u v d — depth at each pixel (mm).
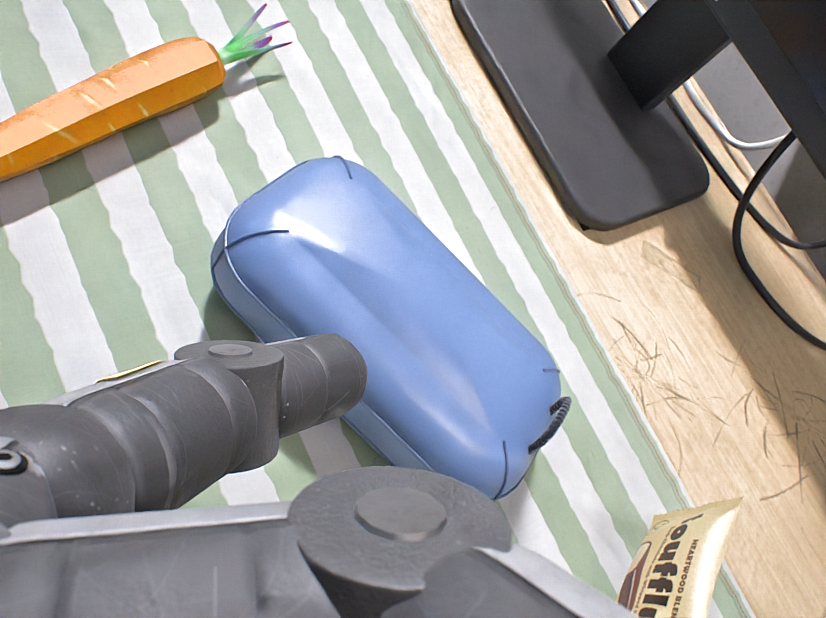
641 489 329
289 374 90
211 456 70
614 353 362
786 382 427
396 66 375
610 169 410
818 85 319
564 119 409
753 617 329
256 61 327
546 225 380
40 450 51
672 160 449
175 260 264
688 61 416
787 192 539
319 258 228
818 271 538
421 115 368
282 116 321
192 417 68
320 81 342
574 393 335
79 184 258
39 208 247
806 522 380
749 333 430
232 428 75
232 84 314
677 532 283
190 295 261
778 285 472
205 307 262
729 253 459
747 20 337
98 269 248
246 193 293
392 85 367
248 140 305
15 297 230
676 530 285
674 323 398
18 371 221
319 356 98
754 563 346
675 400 370
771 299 450
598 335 361
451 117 379
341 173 253
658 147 447
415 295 237
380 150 342
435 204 345
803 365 445
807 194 526
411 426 230
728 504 277
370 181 260
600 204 390
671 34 420
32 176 250
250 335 266
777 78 334
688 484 348
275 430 88
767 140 540
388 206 258
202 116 299
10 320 226
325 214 238
